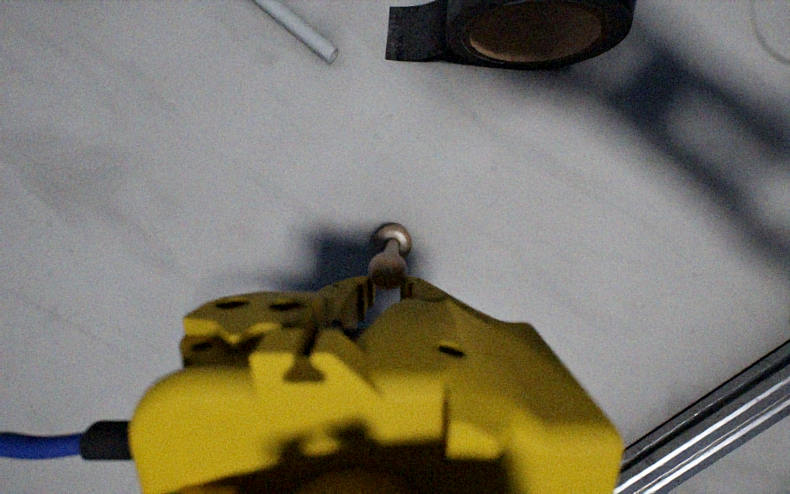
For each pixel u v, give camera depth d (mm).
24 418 243
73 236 224
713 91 201
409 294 125
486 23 184
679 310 219
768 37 196
